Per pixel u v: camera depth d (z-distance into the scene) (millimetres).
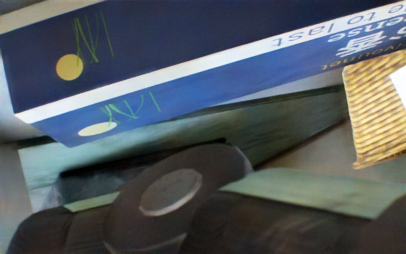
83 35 176
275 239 55
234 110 423
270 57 194
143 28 176
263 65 201
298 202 58
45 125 193
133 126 231
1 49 177
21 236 84
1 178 319
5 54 176
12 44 177
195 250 62
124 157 472
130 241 68
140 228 69
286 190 62
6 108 269
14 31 178
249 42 174
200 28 175
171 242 64
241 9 176
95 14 178
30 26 178
